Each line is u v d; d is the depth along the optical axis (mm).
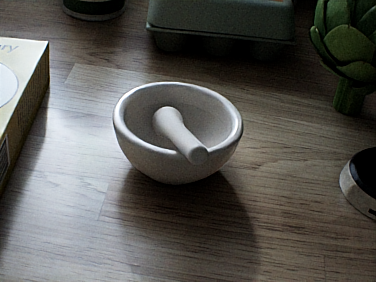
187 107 488
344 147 518
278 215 438
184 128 420
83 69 574
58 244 390
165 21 584
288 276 390
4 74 469
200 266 390
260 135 518
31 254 380
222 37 595
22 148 467
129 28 655
